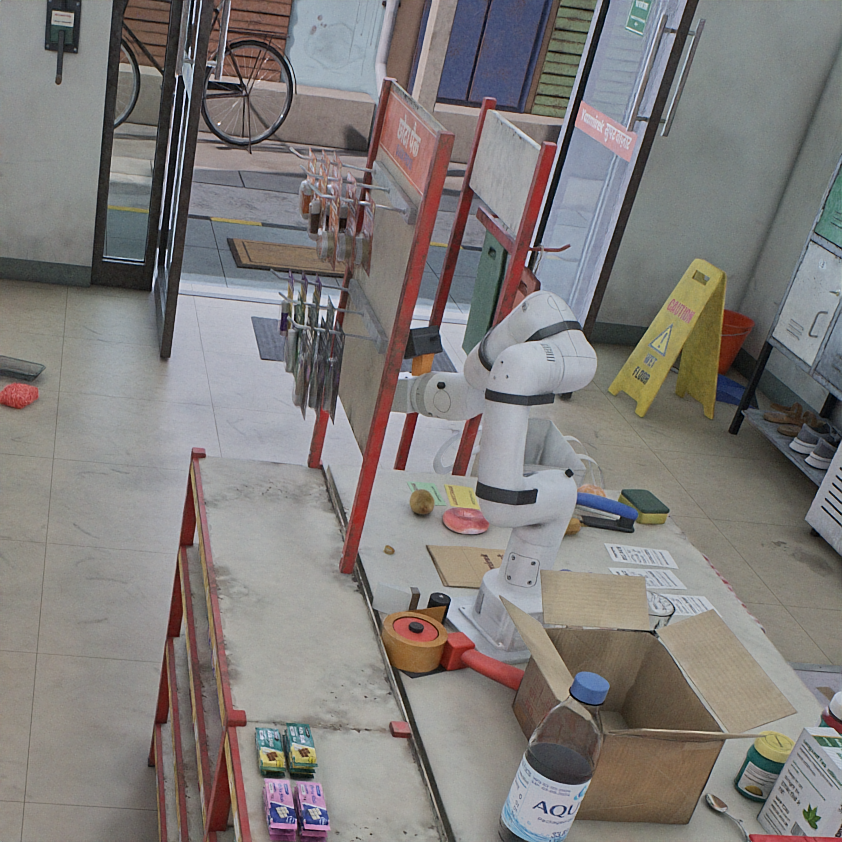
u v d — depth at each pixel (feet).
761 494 15.449
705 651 5.753
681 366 17.839
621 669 6.126
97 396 15.442
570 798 5.046
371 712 5.916
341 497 7.975
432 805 5.369
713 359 17.011
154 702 10.255
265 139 29.107
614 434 16.523
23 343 16.630
